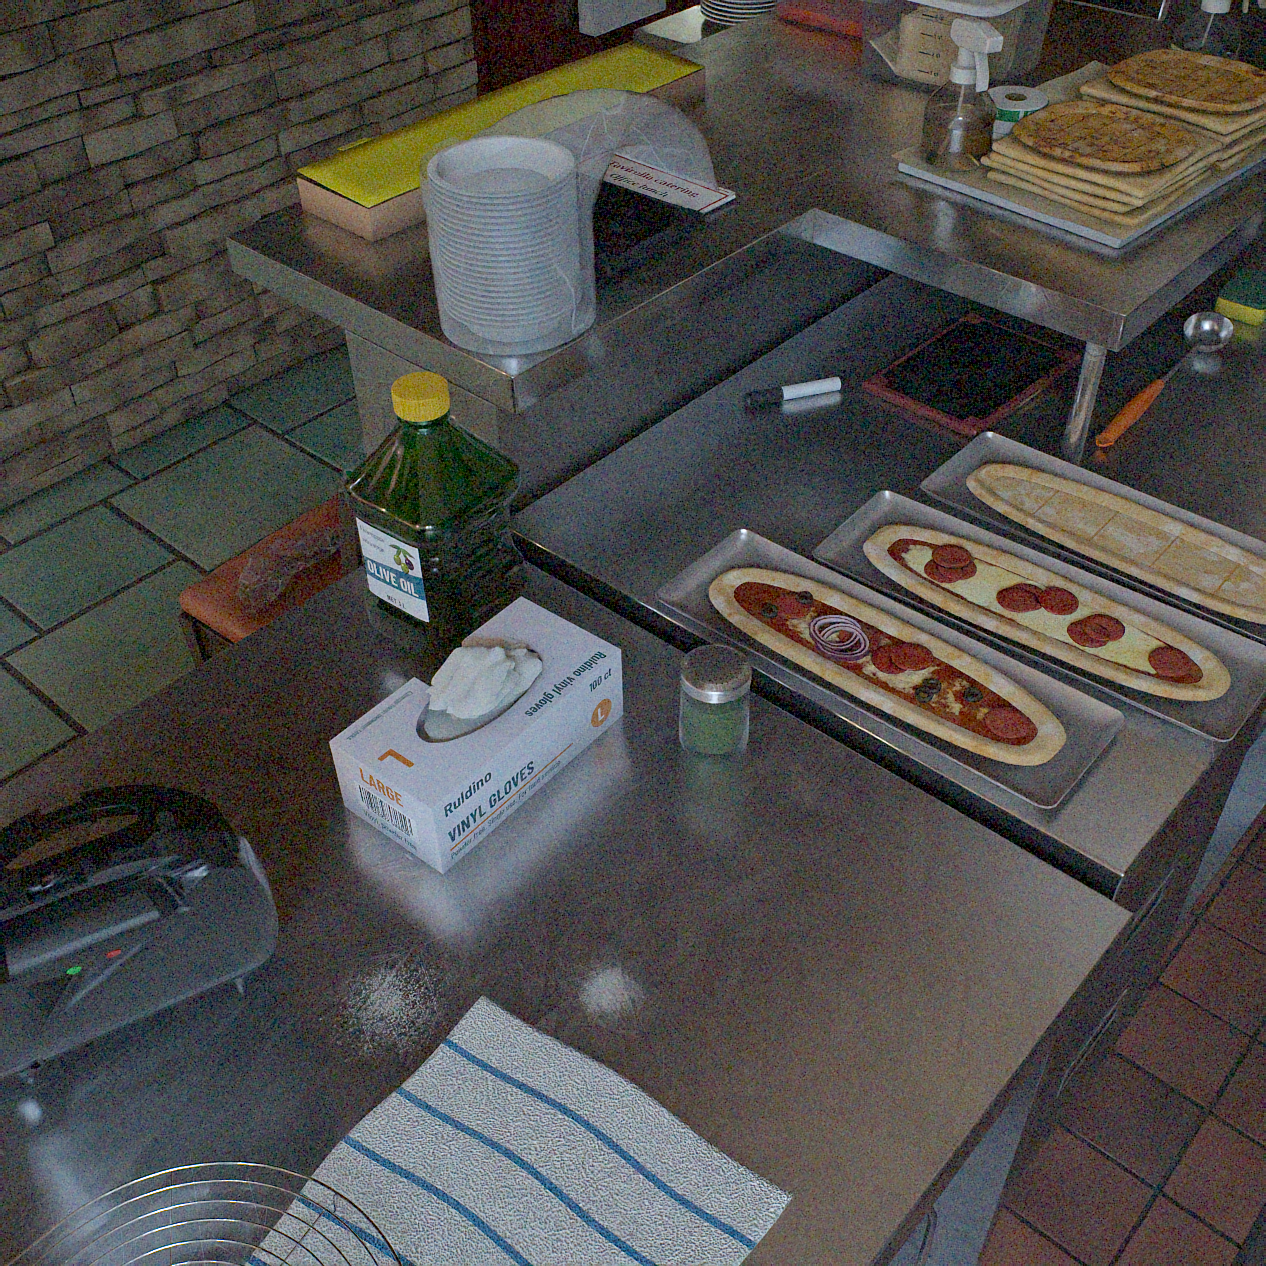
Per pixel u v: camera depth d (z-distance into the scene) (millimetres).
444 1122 998
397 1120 999
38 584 2913
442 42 3453
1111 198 1542
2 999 872
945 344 1793
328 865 1178
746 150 1746
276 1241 934
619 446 1670
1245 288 1858
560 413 1554
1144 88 1676
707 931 1122
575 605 1431
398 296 1469
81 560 2973
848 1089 1015
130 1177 971
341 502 1665
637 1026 1057
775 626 1388
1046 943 1109
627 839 1195
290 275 1528
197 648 2214
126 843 858
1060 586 1426
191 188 3114
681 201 1620
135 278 3110
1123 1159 1926
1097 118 1649
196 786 1249
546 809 1222
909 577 1435
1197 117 1634
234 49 3022
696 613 1416
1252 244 2024
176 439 3320
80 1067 1037
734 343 1763
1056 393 1726
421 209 1596
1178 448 1631
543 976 1092
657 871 1169
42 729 2588
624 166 1697
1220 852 2116
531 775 1218
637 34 2766
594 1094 1013
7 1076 1006
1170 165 1548
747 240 1557
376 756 1157
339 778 1200
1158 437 1649
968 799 1242
